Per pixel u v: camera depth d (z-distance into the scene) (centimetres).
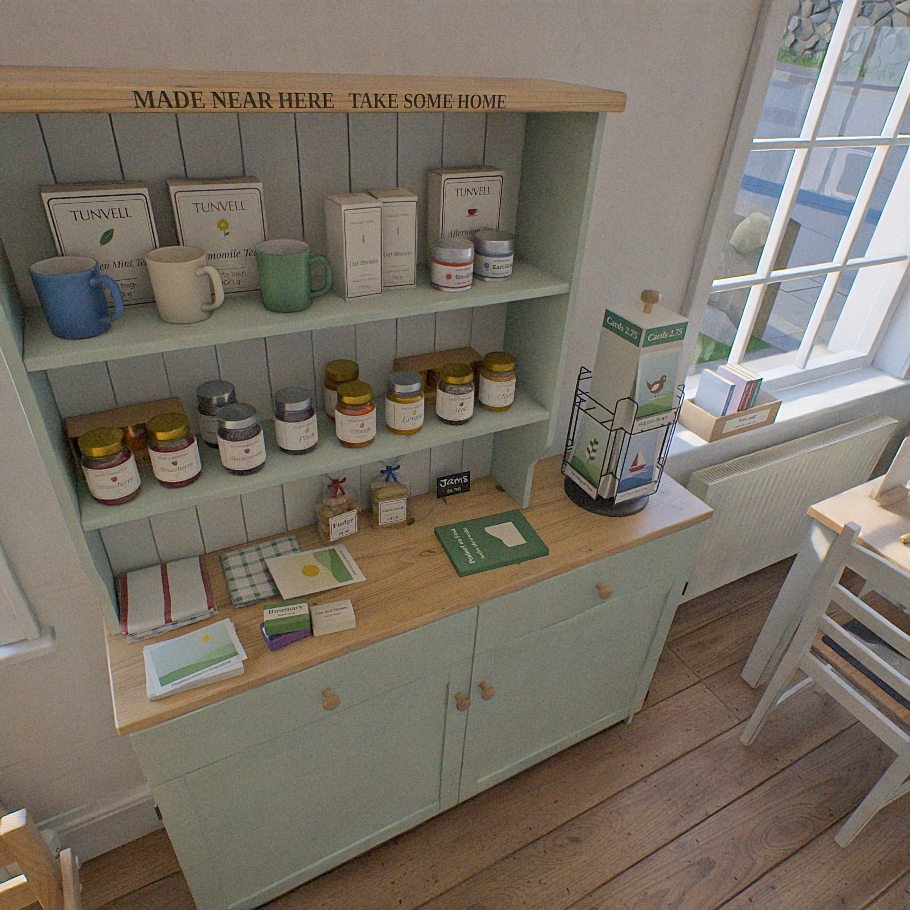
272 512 137.2
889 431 238.7
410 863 169.1
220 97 75.4
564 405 164.9
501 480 158.9
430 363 129.7
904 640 148.5
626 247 147.3
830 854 176.9
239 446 105.4
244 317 97.2
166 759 110.4
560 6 111.7
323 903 160.4
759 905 165.5
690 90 133.4
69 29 83.3
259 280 98.4
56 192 85.4
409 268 109.6
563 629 151.8
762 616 248.5
